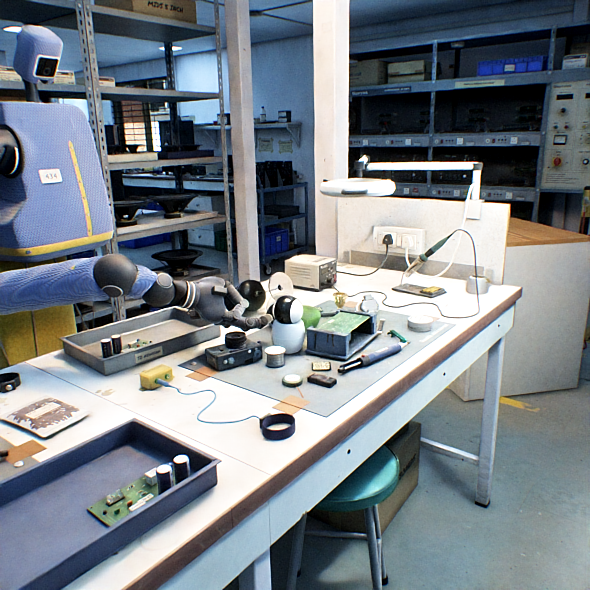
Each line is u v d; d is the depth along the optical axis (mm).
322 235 2249
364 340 1300
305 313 1358
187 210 3458
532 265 2571
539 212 4809
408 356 1229
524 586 1608
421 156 4932
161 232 2950
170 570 670
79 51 6666
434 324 1428
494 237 1747
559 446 2309
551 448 2296
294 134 6325
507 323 1721
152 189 8136
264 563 884
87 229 1844
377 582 1344
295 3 4490
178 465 768
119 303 2805
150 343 1301
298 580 1651
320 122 2127
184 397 1067
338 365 1191
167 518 730
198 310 1215
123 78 7948
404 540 1801
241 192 3278
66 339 1279
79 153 1832
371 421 1069
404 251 1914
